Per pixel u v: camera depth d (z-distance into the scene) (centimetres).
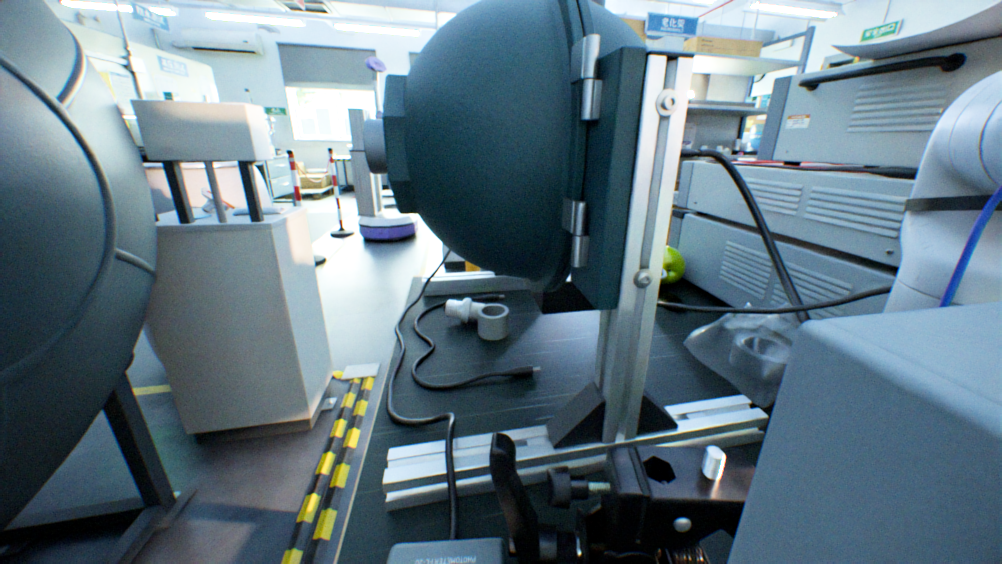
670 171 21.9
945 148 24.2
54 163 42.8
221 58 597.0
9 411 39.9
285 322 108.9
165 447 115.1
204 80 405.5
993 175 21.0
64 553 85.4
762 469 5.7
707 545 23.8
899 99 41.1
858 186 38.8
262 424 117.7
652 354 45.6
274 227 100.8
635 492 18.2
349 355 166.4
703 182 62.8
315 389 125.5
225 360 108.6
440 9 403.9
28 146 40.0
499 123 25.3
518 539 20.1
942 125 24.6
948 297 22.6
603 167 22.2
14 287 38.1
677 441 29.9
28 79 41.4
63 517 89.0
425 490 26.3
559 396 37.6
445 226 31.8
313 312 126.6
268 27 550.3
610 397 26.7
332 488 102.7
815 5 392.4
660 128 21.8
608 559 19.6
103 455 111.7
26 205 39.1
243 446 116.1
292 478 105.6
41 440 45.9
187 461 110.3
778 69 305.6
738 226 57.9
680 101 20.7
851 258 42.1
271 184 411.4
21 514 93.9
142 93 319.6
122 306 55.1
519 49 25.2
